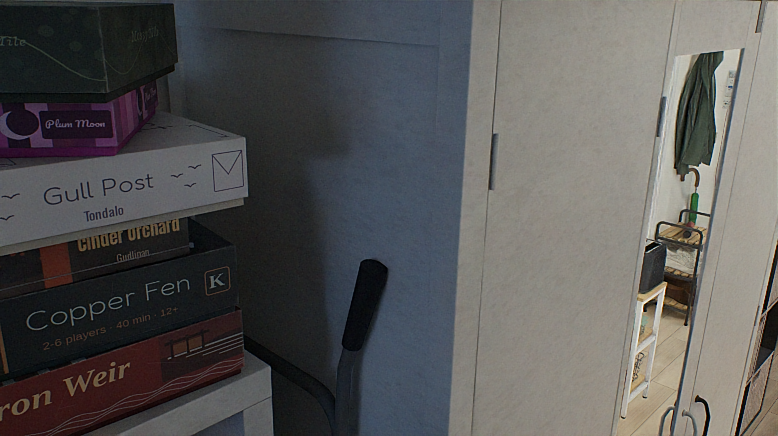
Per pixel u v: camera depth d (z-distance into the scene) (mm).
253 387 696
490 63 596
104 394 591
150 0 930
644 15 801
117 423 608
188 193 545
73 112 476
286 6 736
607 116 792
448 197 624
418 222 671
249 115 843
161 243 595
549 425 882
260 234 885
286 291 869
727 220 1256
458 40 578
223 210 940
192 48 906
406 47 632
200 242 647
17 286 524
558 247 780
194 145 538
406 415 749
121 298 580
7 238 461
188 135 570
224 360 670
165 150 523
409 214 677
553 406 877
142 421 611
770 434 2970
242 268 937
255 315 939
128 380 604
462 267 640
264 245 883
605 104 781
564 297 824
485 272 677
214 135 572
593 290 882
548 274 778
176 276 609
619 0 747
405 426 755
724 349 1475
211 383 670
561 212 765
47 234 478
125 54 499
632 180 890
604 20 732
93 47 449
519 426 817
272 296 896
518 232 705
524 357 783
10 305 523
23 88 454
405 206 679
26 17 440
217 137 564
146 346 608
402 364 735
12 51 446
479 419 740
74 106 475
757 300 1597
